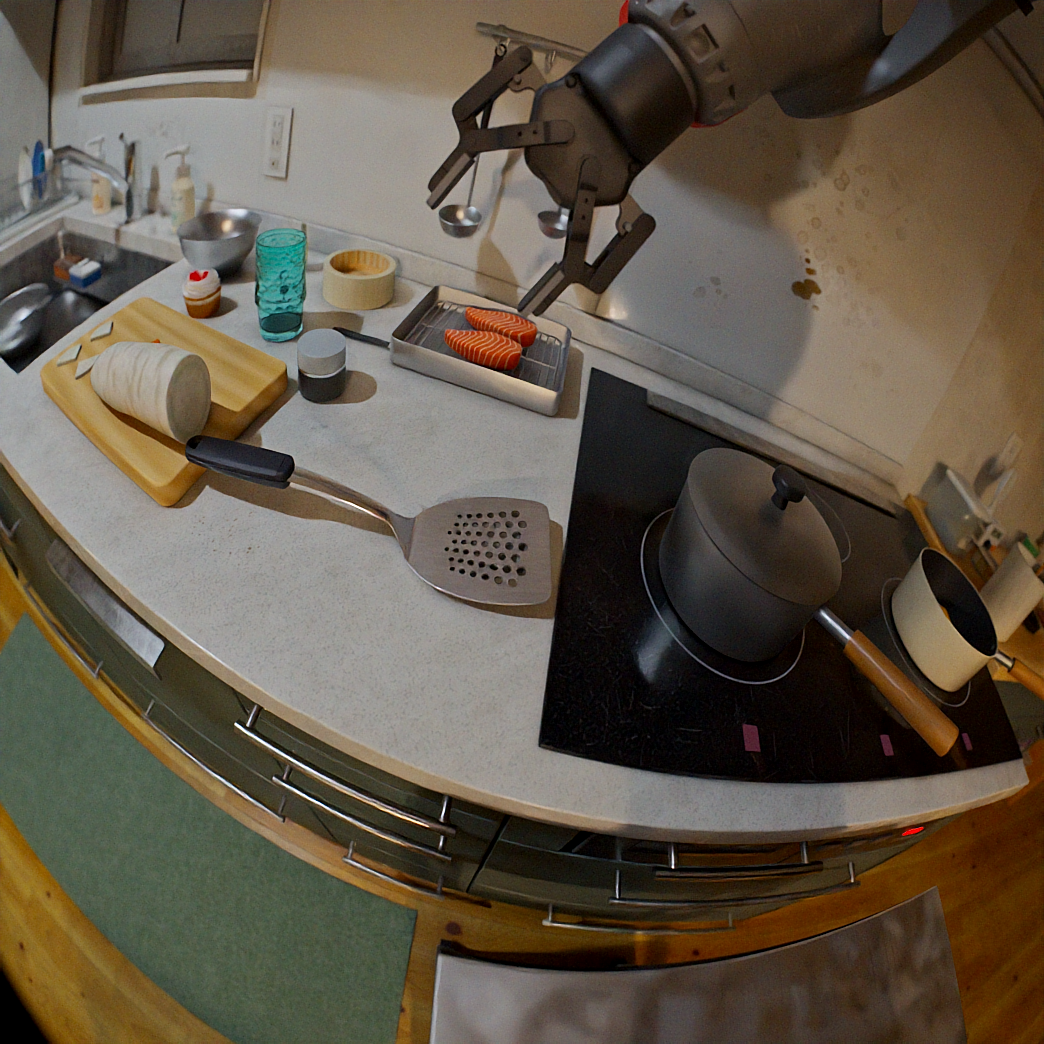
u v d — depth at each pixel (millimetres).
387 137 602
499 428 519
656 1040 145
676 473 577
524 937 709
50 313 456
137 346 244
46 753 322
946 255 634
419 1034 470
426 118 591
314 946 507
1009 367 724
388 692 266
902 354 743
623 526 470
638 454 576
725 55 198
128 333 324
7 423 166
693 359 776
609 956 724
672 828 267
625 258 280
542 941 713
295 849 634
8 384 183
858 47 194
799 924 850
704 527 367
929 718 260
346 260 628
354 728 237
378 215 670
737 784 304
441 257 711
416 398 500
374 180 638
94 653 481
